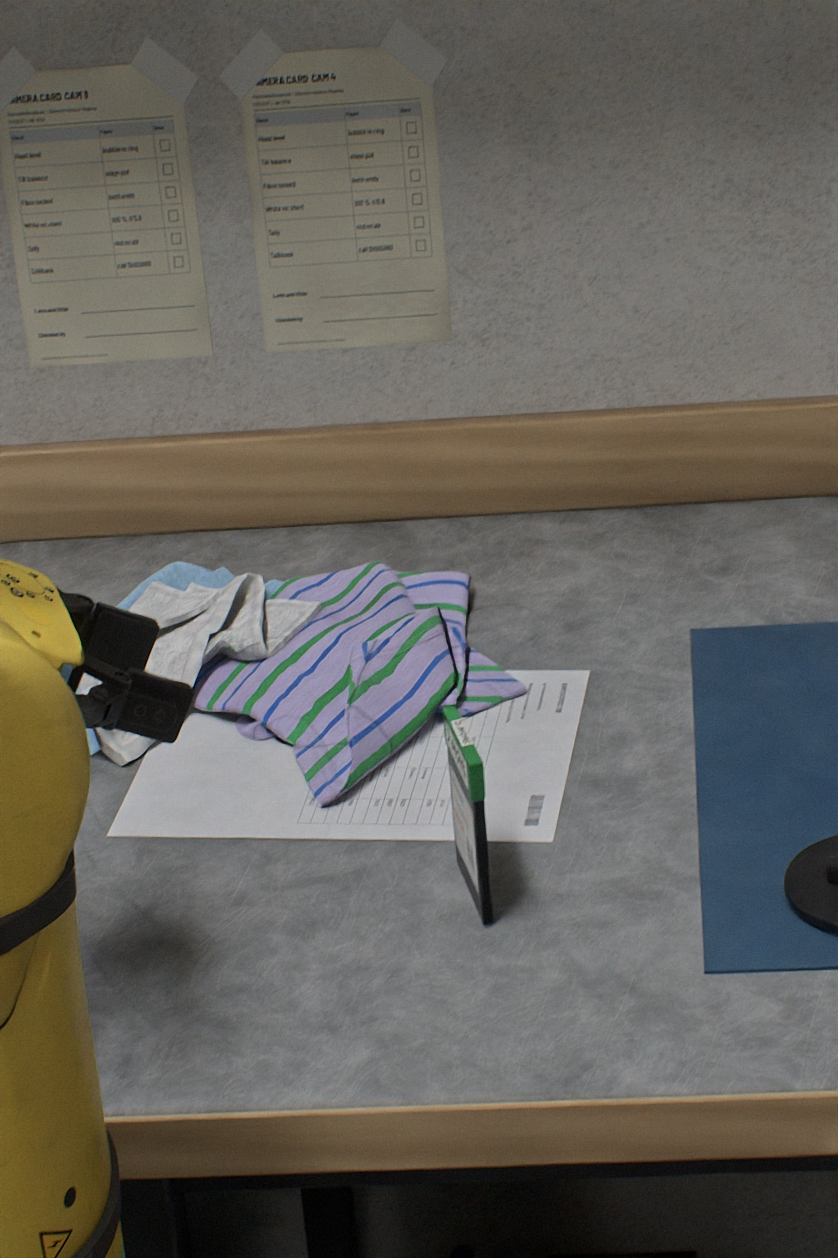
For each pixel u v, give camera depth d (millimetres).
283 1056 1515
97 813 1762
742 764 1738
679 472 2070
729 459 2064
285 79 1987
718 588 1957
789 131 1980
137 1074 1513
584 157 1998
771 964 1545
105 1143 1167
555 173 2004
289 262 2044
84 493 2110
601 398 2074
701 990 1534
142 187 2028
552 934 1595
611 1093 1461
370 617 1889
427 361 2071
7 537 2129
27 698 1032
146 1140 1485
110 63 1992
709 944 1568
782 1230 2377
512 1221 2392
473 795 1573
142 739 1820
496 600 1972
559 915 1612
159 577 1987
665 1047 1491
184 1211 1598
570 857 1666
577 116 1986
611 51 1965
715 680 1835
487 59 1973
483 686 1850
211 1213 2410
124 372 2090
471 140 1998
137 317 2070
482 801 1577
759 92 1970
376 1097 1475
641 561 2006
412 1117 1467
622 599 1956
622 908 1612
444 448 2075
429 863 1674
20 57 1993
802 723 1775
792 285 2028
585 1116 1460
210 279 2055
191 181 2024
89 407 2104
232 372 2085
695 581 1970
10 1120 1100
